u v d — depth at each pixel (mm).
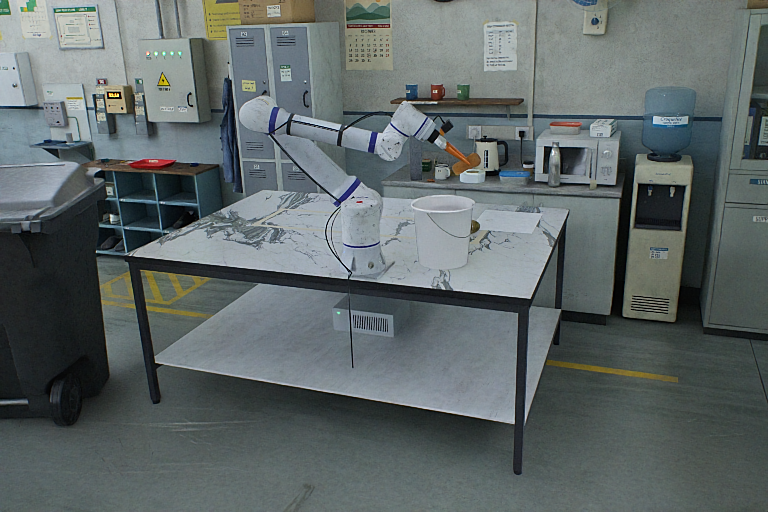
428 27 4459
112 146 5661
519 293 2639
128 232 5546
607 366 3713
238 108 4613
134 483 2899
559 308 3887
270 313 3960
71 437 3239
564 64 4244
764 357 3750
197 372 3800
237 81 4550
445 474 2888
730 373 3600
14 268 3004
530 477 2851
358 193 2967
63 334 3208
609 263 4009
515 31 4280
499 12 4278
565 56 4227
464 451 3035
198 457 3058
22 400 3307
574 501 2704
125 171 5280
